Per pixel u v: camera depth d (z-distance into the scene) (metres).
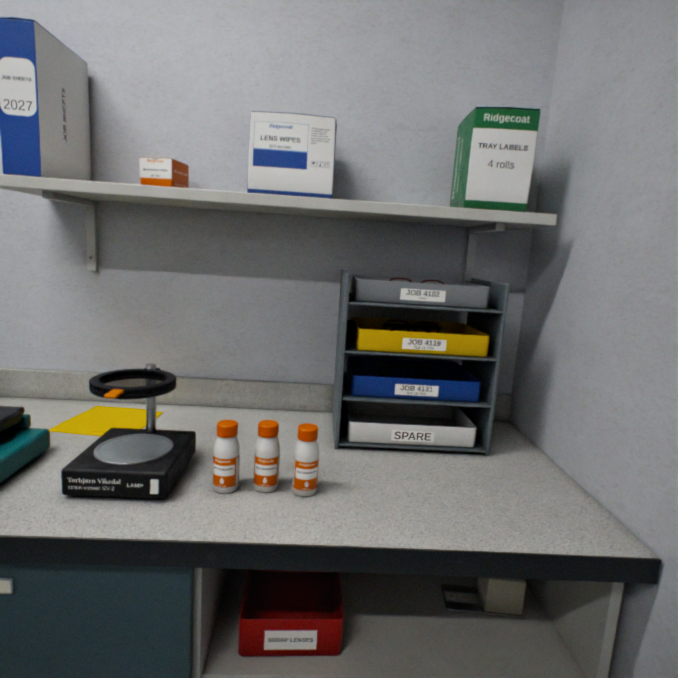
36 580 0.686
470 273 1.178
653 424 0.730
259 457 0.793
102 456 0.783
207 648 0.793
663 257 0.729
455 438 1.014
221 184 1.134
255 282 1.177
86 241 1.130
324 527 0.715
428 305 0.972
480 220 0.956
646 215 0.772
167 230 1.148
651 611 0.714
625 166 0.834
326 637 0.797
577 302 0.960
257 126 0.938
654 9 0.786
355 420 1.131
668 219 0.723
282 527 0.708
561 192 1.051
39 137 0.903
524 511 0.800
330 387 1.211
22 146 0.903
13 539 0.649
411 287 0.964
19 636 0.700
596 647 0.777
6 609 0.692
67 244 1.145
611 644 0.763
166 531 0.680
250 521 0.718
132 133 1.107
